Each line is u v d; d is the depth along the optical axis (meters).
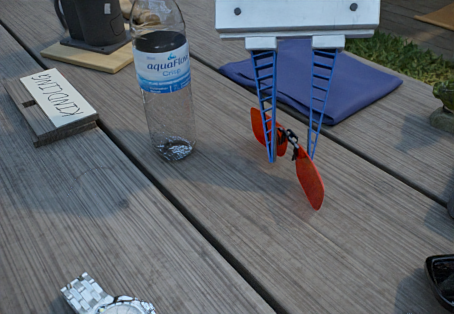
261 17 0.351
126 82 0.556
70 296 0.284
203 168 0.412
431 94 0.506
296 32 0.359
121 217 0.364
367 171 0.400
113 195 0.386
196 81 0.551
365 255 0.323
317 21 0.342
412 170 0.399
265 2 0.349
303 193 0.379
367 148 0.428
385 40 2.464
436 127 0.452
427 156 0.415
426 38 2.515
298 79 0.524
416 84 0.526
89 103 0.516
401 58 2.317
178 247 0.336
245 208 0.367
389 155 0.418
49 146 0.449
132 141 0.451
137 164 0.436
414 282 0.303
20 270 0.323
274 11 0.348
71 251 0.336
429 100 0.496
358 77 0.525
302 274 0.312
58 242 0.344
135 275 0.316
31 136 0.451
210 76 0.561
